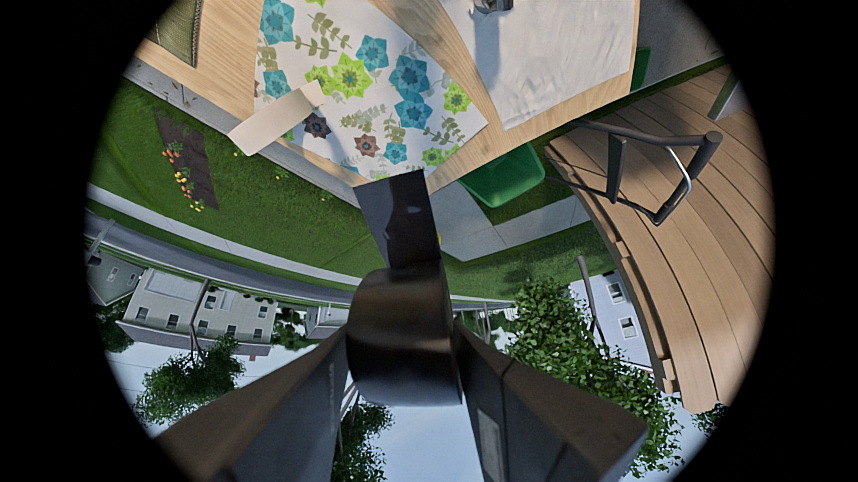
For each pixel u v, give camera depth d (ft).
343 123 0.729
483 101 0.680
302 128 0.703
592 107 0.611
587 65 0.438
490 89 0.623
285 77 0.465
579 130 2.760
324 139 0.791
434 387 0.166
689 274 0.971
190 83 0.295
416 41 0.449
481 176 2.832
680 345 0.809
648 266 1.418
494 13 0.335
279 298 42.084
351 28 0.371
